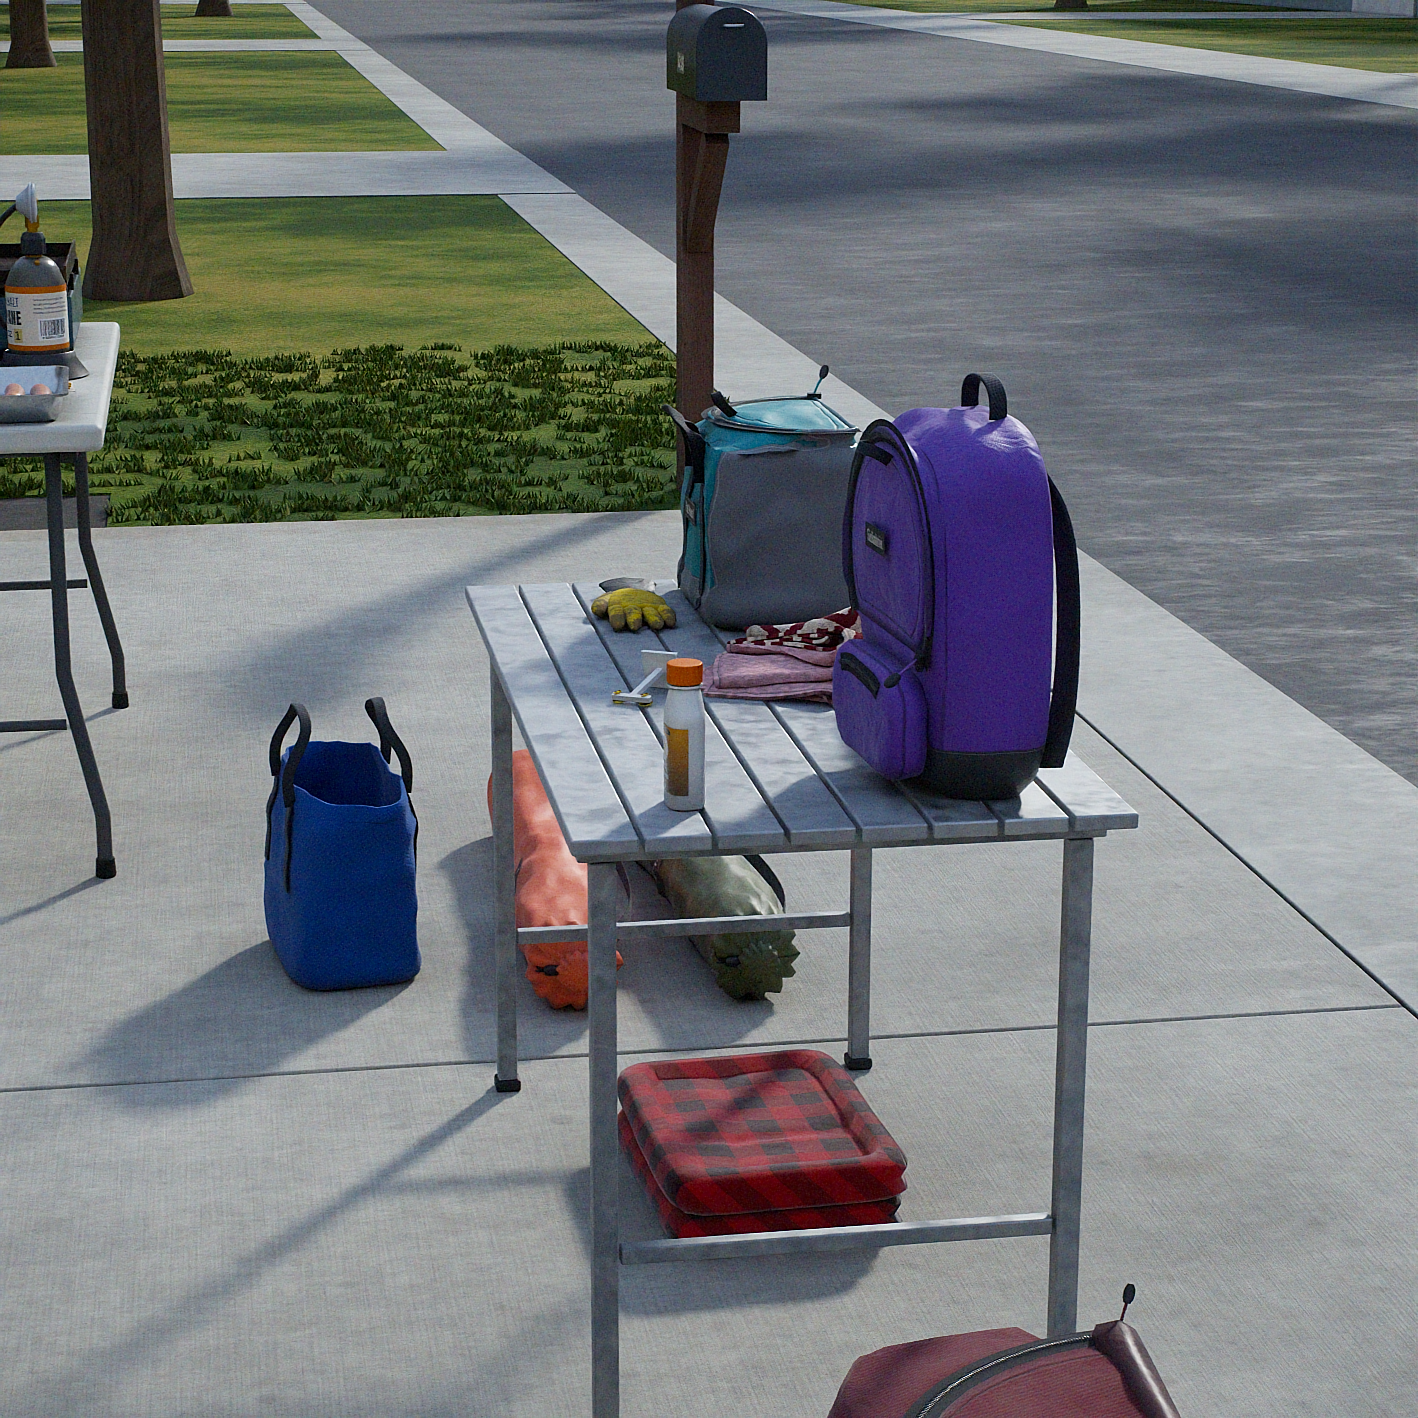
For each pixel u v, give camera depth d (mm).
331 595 6730
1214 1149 3705
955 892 4683
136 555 7149
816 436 3498
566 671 3357
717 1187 3373
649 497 7815
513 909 3822
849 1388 2545
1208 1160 3672
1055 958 4386
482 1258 3400
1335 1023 4129
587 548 7238
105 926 4517
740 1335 3216
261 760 5410
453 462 8304
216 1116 3801
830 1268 3376
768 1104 3623
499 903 3817
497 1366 3146
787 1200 3397
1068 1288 3010
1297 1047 4041
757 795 2883
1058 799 2875
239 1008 4178
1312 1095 3876
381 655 6183
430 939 4462
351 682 5964
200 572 6964
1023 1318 3256
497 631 3545
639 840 2787
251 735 5575
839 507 3507
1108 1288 3328
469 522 7547
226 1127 3767
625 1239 3449
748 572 3516
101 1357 3164
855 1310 3274
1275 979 4301
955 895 4668
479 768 5361
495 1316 3259
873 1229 2965
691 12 7450
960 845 4920
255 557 7129
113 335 5476
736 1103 3623
